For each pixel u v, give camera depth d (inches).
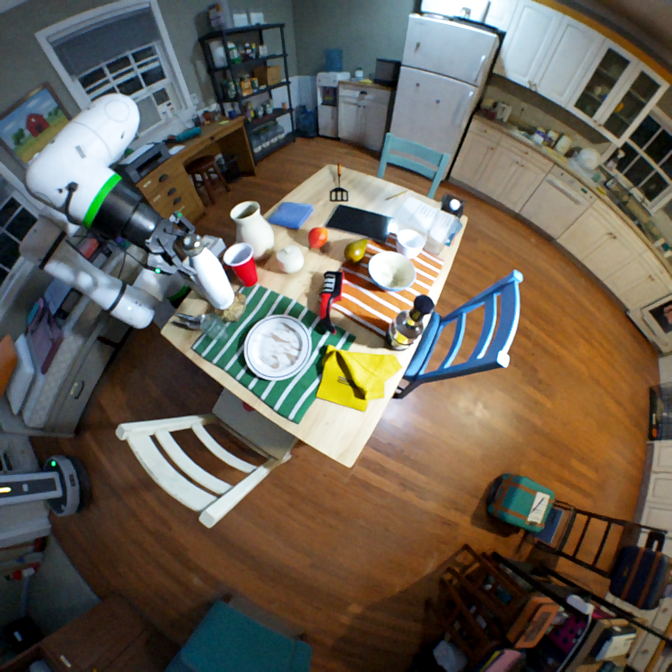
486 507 44.19
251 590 37.39
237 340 26.44
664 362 51.95
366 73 62.70
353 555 41.65
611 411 49.98
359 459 49.42
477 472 47.44
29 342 36.29
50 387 35.11
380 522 44.42
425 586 37.74
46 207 10.01
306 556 41.50
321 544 42.65
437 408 52.95
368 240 31.33
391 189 36.13
